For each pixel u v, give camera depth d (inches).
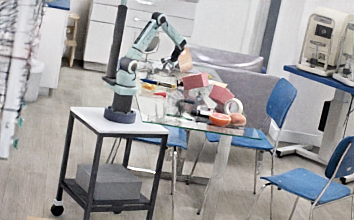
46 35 266.77
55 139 231.08
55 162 212.99
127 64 167.93
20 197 186.03
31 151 217.48
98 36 316.13
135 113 172.01
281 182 174.64
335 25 238.54
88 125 167.02
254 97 228.51
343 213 216.97
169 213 194.41
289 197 221.47
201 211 199.55
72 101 272.63
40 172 203.88
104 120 169.22
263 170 240.19
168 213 194.29
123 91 168.25
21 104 94.31
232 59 249.39
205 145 253.40
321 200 167.66
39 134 232.57
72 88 288.91
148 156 232.55
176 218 192.23
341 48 240.54
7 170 200.66
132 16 315.57
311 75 242.43
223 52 250.43
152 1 314.91
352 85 234.85
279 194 222.33
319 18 240.41
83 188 174.09
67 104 267.98
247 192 219.09
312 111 273.63
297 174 182.37
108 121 169.08
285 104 199.44
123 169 179.14
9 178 195.85
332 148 251.18
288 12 281.22
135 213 190.40
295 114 273.23
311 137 275.38
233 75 226.55
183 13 317.44
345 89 235.33
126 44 318.15
